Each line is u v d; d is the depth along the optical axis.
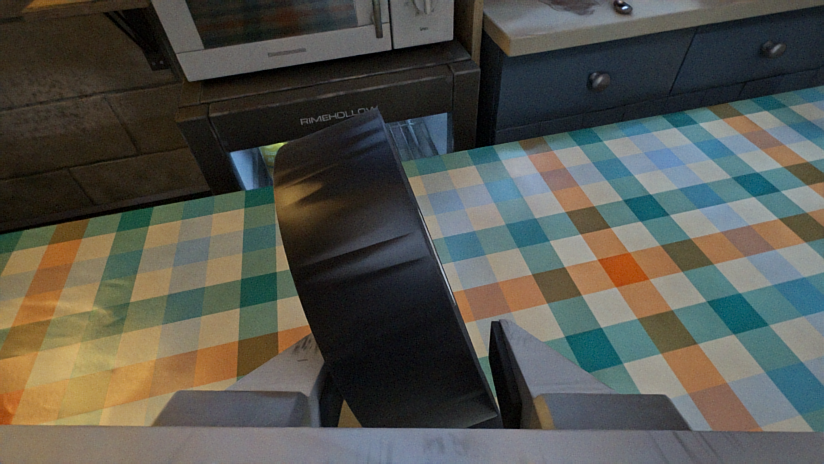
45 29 1.032
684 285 0.520
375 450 0.050
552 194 0.635
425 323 0.077
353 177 0.083
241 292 0.537
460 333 0.078
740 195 0.619
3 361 0.486
